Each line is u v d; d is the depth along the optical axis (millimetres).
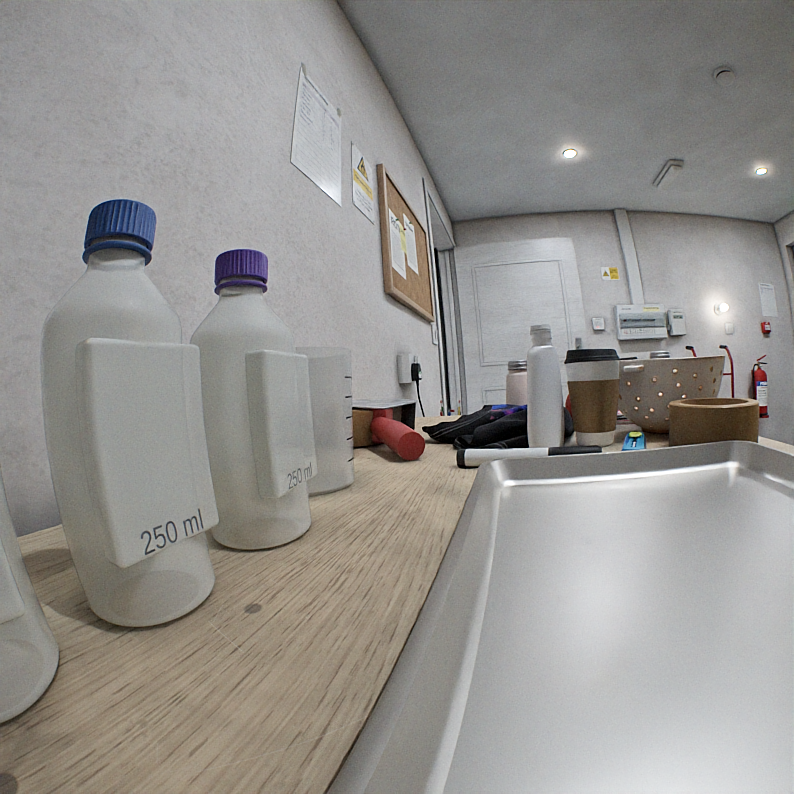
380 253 962
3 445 138
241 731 54
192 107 288
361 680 78
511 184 2017
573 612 96
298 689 73
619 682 60
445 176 1936
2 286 133
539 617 98
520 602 109
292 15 439
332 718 63
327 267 658
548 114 1264
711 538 114
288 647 92
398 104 1247
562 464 247
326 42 600
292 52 470
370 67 927
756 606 62
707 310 2067
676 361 305
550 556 138
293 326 544
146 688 60
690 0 346
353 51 773
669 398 321
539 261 2374
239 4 292
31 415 165
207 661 79
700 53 570
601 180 1829
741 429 206
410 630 102
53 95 117
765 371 1903
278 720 60
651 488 195
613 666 66
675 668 56
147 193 261
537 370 341
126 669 64
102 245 92
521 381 588
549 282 2369
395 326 1061
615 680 61
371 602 121
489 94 1167
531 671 73
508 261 2443
